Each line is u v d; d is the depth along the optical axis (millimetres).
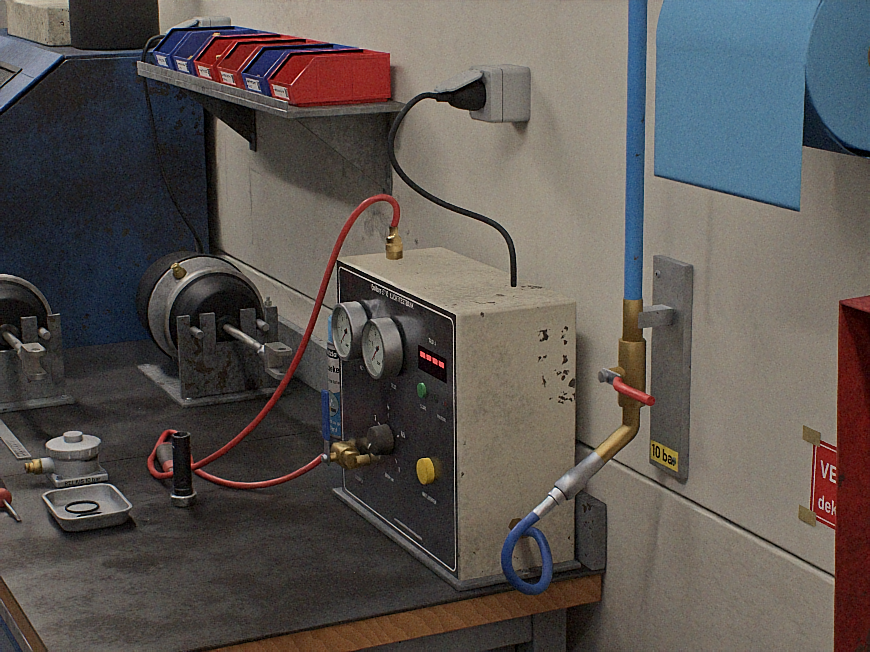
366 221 2919
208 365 3099
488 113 2344
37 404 3069
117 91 3465
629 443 2221
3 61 3678
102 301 3542
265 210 3366
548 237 2353
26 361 2900
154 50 3299
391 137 2319
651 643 2227
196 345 3081
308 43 2922
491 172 2484
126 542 2423
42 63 3448
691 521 2109
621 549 2270
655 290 2101
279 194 3285
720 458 2037
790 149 1529
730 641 2061
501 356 2206
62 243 3482
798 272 1861
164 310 3126
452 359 2195
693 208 2029
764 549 1977
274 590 2248
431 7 2601
